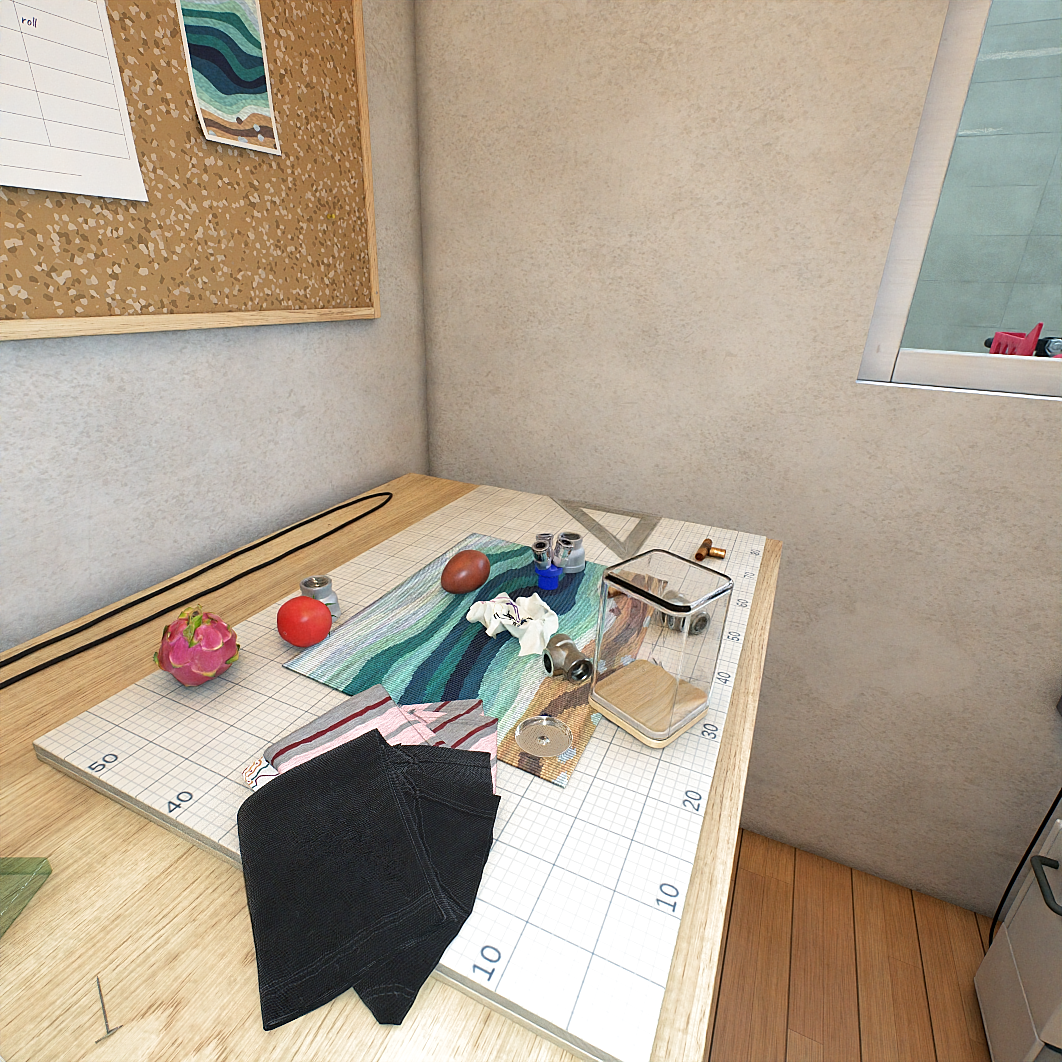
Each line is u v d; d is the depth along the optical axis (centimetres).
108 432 82.2
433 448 155.5
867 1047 111.6
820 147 101.0
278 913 42.5
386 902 42.3
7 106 64.9
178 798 51.3
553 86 114.7
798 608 129.7
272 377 105.8
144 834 50.4
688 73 105.1
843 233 103.7
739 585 91.7
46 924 43.3
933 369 108.3
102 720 59.8
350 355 122.7
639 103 109.8
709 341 118.7
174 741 57.5
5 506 72.9
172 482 92.2
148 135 78.4
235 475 102.6
